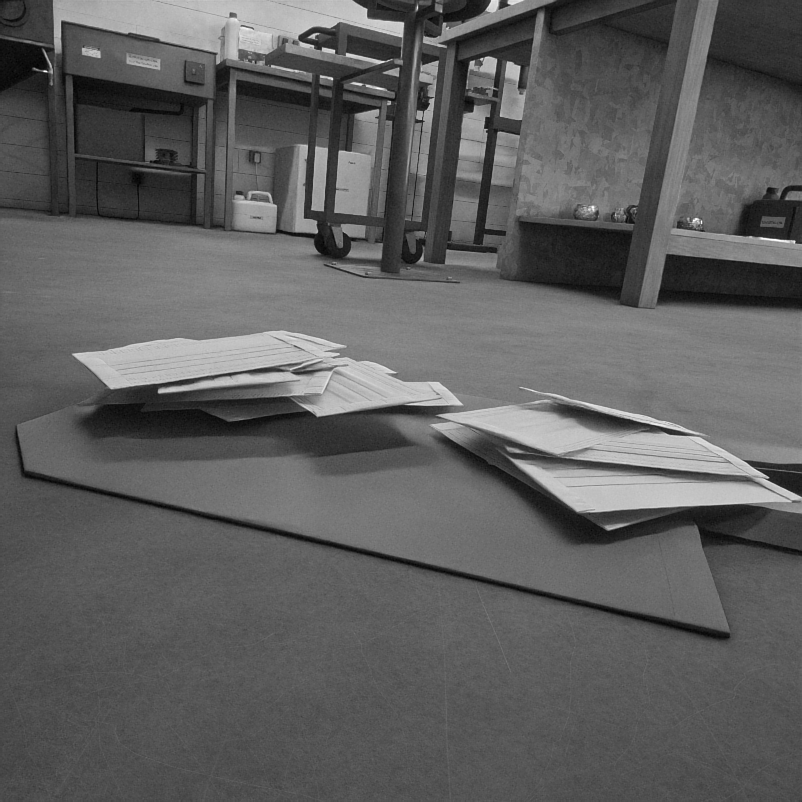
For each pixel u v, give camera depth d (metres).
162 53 3.341
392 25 4.339
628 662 0.276
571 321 1.362
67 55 3.166
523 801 0.203
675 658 0.282
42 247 1.718
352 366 0.588
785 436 0.654
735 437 0.631
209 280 1.402
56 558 0.307
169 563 0.313
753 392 0.848
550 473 0.409
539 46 2.100
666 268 2.626
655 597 0.320
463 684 0.252
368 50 2.386
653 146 1.731
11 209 3.538
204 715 0.224
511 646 0.278
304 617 0.283
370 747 0.218
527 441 0.428
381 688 0.245
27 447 0.420
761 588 0.349
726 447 0.596
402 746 0.219
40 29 3.091
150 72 3.341
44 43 3.127
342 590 0.306
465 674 0.258
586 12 1.951
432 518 0.371
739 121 2.581
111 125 3.398
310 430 0.485
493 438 0.480
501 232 4.863
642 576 0.335
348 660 0.259
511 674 0.261
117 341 0.755
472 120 4.789
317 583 0.310
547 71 2.137
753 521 0.405
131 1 3.657
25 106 3.575
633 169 2.410
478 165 4.913
